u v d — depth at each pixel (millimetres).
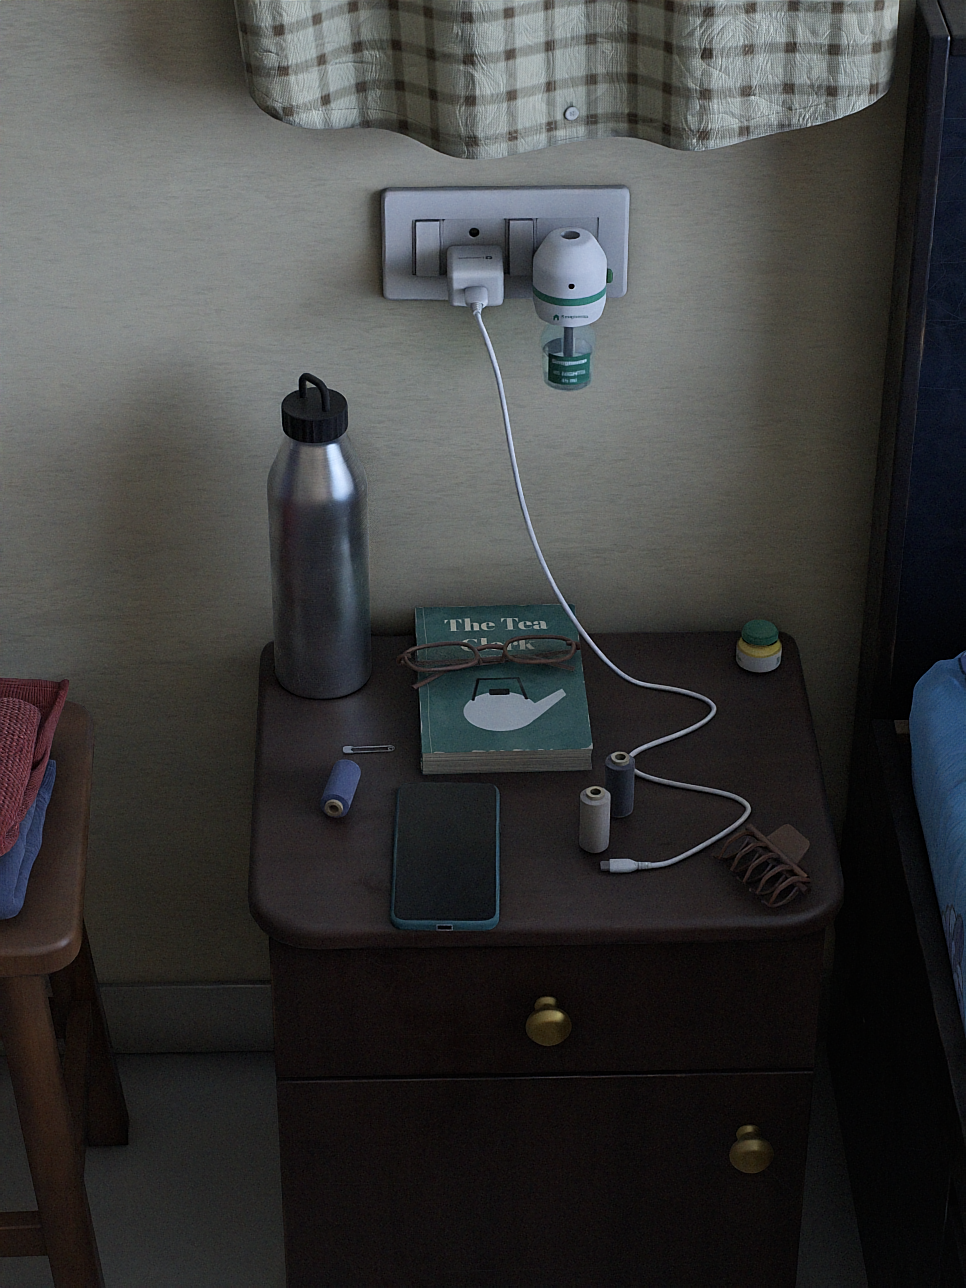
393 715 2322
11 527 2372
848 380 2319
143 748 2495
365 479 2264
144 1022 2653
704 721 2311
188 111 2178
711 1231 2325
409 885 2142
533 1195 2298
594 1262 2340
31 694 2280
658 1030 2208
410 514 2375
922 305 2188
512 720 2283
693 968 2175
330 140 2194
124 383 2302
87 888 2576
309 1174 2279
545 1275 2346
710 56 2083
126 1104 2623
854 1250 2484
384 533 2385
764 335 2295
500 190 2214
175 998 2639
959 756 2198
